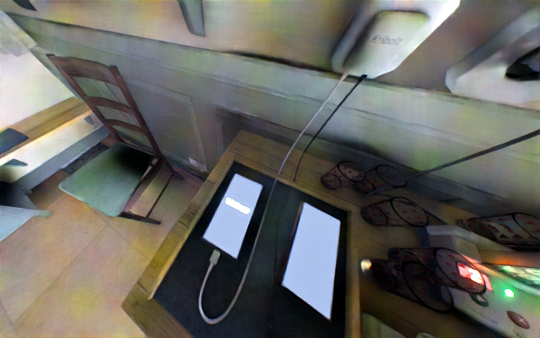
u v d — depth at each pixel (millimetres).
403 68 175
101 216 997
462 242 185
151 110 639
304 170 301
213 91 363
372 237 225
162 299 181
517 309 156
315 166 307
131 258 848
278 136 369
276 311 173
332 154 327
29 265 835
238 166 301
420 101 180
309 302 170
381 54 144
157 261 210
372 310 177
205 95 389
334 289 178
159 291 185
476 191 234
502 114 156
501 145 119
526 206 220
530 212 223
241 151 335
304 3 175
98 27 395
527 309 156
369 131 250
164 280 192
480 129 173
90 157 1311
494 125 165
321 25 182
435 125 191
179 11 256
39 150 1096
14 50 568
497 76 134
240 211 235
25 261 847
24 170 1069
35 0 445
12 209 814
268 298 180
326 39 190
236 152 334
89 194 607
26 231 946
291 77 234
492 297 162
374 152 274
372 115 224
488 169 209
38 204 1056
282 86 253
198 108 450
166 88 453
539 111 149
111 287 771
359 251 214
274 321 168
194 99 426
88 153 1341
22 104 935
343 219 235
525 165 187
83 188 624
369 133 253
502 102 158
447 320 171
